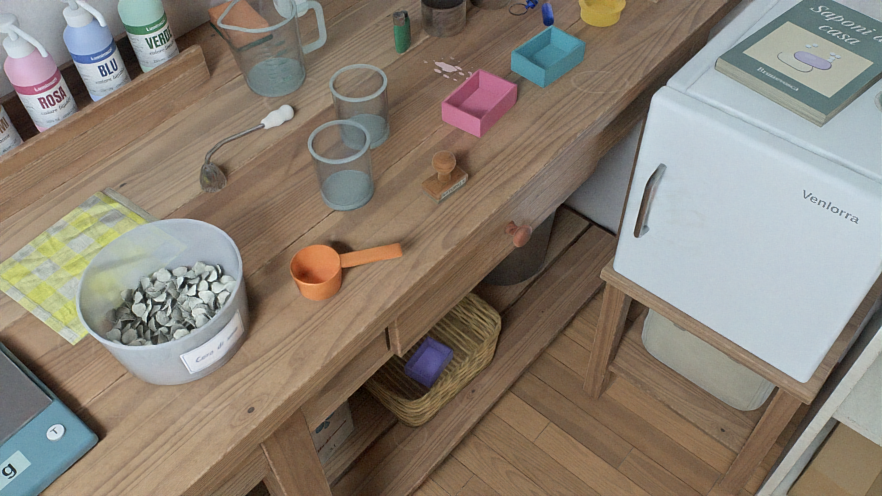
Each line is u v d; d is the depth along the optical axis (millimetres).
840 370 1377
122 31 1099
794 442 1328
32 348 812
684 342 1513
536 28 1159
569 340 1826
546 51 1114
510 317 1682
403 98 1061
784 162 976
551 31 1113
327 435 1427
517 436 1671
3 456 712
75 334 819
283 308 836
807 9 1140
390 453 1485
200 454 728
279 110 1015
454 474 1619
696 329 1306
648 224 1220
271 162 986
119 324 796
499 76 1086
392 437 1506
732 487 1552
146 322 801
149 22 1000
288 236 903
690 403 1561
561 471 1616
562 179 1092
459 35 1153
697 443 1647
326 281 813
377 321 831
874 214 932
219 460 726
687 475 1602
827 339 1106
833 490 1377
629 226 1254
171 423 750
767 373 1249
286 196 946
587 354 1799
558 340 1827
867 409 1190
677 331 1504
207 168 937
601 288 1922
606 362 1596
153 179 972
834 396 1155
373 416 1537
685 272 1228
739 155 1017
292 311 833
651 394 1579
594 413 1701
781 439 1647
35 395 747
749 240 1094
